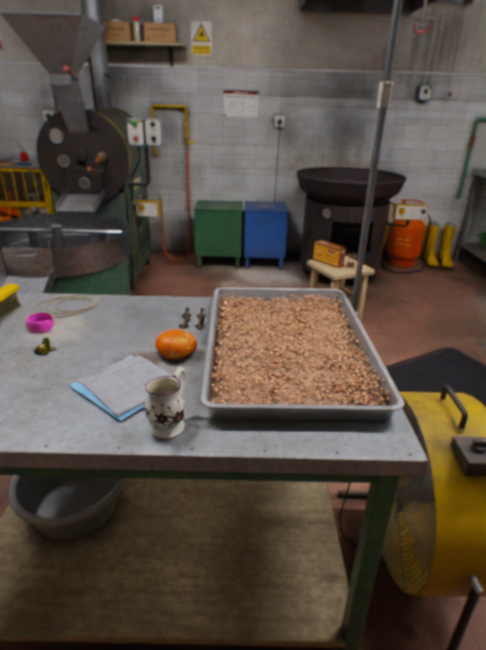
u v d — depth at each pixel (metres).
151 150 3.987
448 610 1.334
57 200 2.939
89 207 2.969
